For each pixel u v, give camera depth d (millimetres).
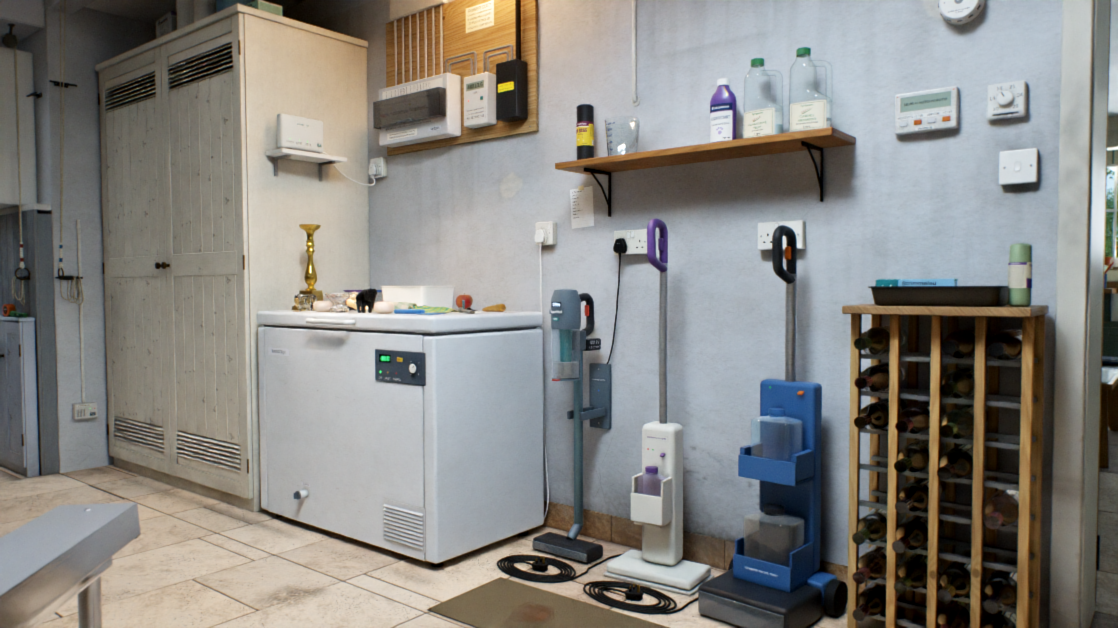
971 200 2139
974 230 2136
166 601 2383
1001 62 2081
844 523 2384
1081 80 1958
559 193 3028
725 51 2576
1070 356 1993
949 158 2168
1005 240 2091
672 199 2720
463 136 3317
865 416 2026
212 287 3445
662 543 2535
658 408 2785
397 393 2691
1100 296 2198
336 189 3607
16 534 1324
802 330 2446
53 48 3985
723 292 2611
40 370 3973
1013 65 2064
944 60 2167
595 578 2558
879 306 2012
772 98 2480
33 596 1144
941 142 2179
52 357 4012
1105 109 2186
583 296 2810
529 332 2936
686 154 2484
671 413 2752
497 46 3179
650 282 2788
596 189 2919
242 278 3280
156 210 3752
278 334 3137
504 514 2851
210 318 3466
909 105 2198
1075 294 1982
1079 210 1970
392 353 2694
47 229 3981
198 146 3480
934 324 1985
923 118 2177
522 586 2473
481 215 3293
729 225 2589
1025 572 1878
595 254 2933
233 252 3317
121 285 4022
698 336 2676
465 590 2460
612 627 2173
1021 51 2052
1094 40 1952
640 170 2797
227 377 3392
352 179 3590
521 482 2919
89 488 3734
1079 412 1985
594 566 2660
